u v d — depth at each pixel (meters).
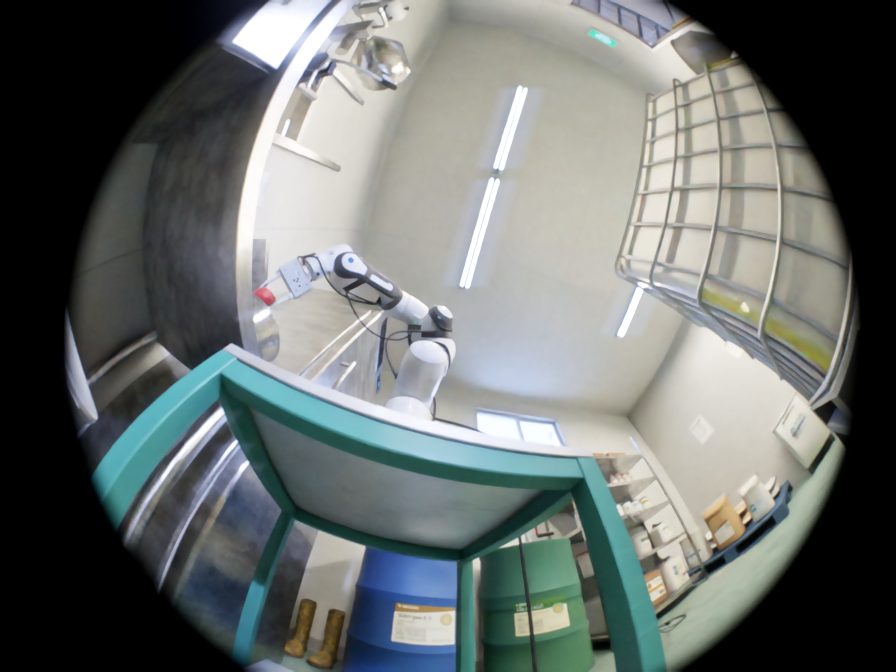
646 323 2.456
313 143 0.789
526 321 2.468
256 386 0.146
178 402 0.079
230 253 0.211
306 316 0.924
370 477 0.224
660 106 0.369
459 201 1.944
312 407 0.160
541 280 2.272
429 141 1.659
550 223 2.015
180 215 0.155
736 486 0.815
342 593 0.594
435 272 2.248
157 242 0.158
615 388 2.899
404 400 0.442
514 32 0.833
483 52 1.070
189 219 0.167
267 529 0.294
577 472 0.187
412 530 0.306
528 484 0.180
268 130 0.150
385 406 0.443
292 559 0.363
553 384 2.834
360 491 0.244
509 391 2.871
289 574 0.312
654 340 2.563
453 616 0.429
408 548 0.340
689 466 1.631
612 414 3.118
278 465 0.239
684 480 1.607
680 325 2.413
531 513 0.234
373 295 2.341
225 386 0.139
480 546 0.306
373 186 1.810
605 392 2.923
